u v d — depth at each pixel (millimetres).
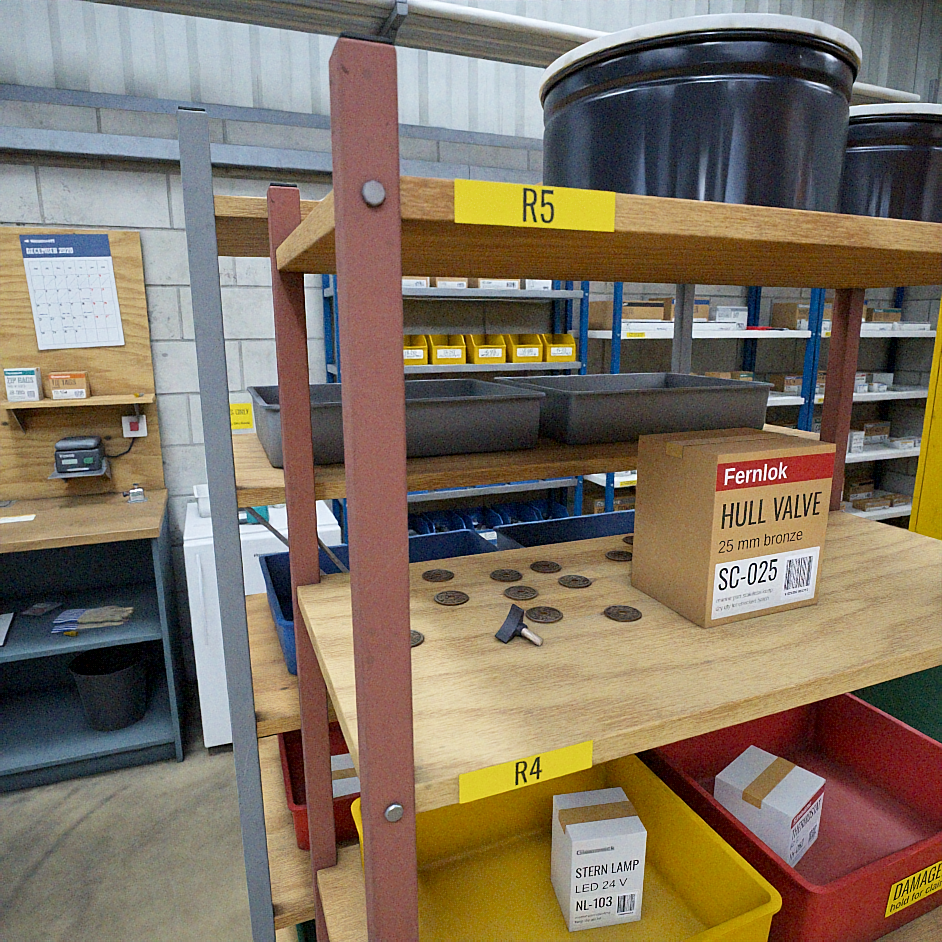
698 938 596
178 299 2695
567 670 559
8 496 2579
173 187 2604
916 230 483
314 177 2790
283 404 696
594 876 721
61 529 2219
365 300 343
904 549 856
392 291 347
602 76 487
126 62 2627
